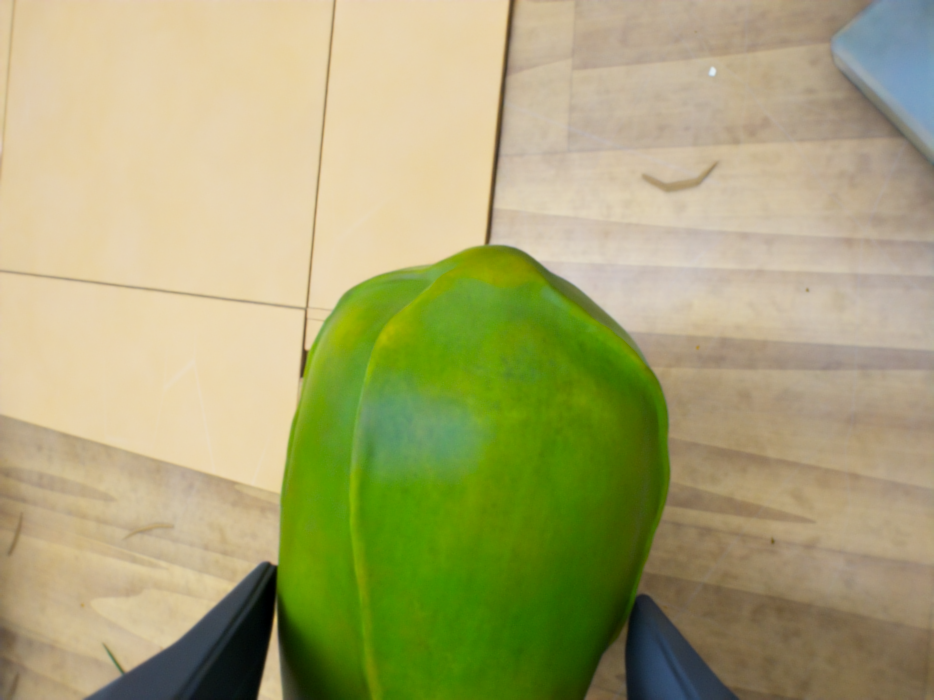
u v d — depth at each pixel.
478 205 0.212
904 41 0.152
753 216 0.181
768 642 0.179
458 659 0.102
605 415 0.102
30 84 0.310
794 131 0.176
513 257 0.107
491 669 0.104
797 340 0.176
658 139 0.191
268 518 0.252
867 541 0.169
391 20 0.226
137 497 0.283
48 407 0.304
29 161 0.310
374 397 0.099
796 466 0.176
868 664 0.169
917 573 0.165
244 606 0.117
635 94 0.194
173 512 0.274
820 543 0.174
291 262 0.244
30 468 0.314
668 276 0.190
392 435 0.098
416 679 0.103
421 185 0.221
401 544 0.099
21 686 0.319
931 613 0.164
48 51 0.304
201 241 0.263
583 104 0.201
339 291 0.235
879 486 0.168
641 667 0.125
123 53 0.282
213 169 0.260
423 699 0.104
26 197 0.311
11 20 0.316
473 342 0.101
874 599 0.169
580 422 0.100
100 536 0.293
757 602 0.181
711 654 0.186
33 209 0.309
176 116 0.269
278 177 0.246
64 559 0.304
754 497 0.181
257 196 0.251
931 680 0.163
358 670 0.108
